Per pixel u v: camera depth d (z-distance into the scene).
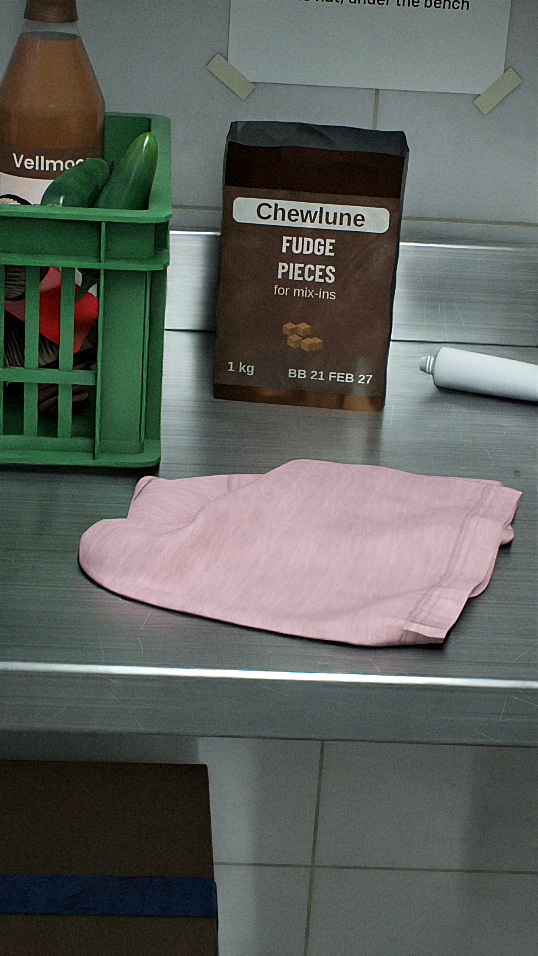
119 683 0.977
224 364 1.343
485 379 1.379
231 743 1.674
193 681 0.978
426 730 0.995
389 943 1.762
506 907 1.752
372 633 1.008
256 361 1.340
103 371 1.189
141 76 1.449
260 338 1.333
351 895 1.740
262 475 1.191
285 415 1.331
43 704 0.980
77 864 1.407
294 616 1.031
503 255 1.479
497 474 1.253
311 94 1.460
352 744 1.679
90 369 1.265
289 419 1.324
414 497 1.192
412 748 1.683
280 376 1.343
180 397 1.352
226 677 0.978
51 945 1.315
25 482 1.191
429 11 1.438
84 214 1.139
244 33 1.439
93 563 1.066
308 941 1.757
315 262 1.311
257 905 1.740
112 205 1.179
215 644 1.004
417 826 1.714
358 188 1.290
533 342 1.508
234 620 1.025
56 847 1.426
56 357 1.239
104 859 1.415
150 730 0.988
